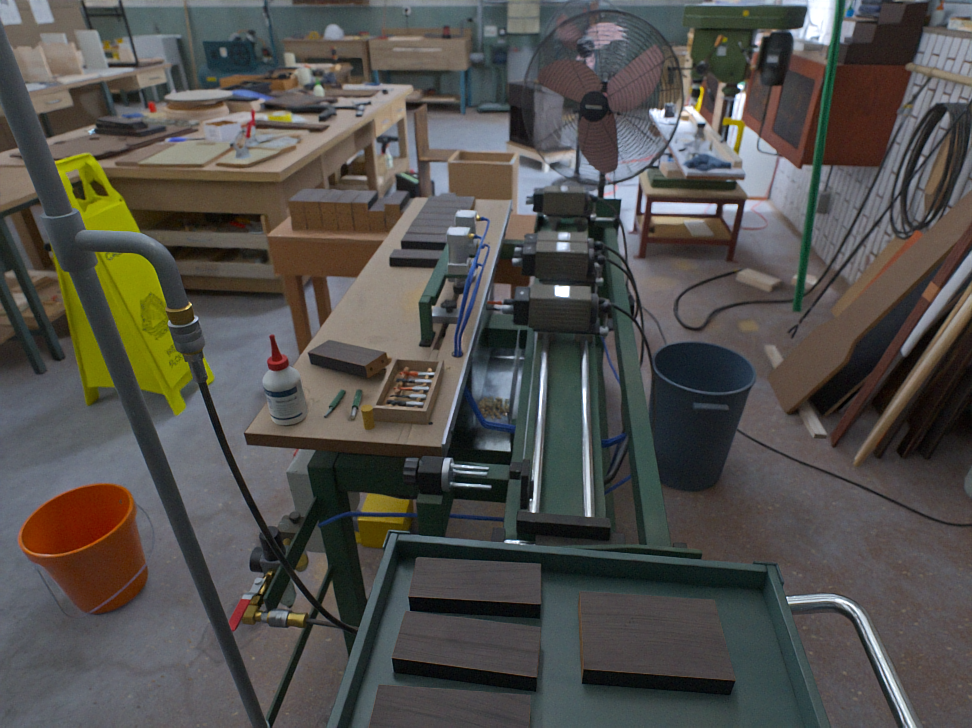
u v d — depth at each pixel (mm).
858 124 3026
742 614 741
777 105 3538
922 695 1460
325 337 1327
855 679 1494
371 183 4498
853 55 2882
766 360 2751
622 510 1976
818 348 2403
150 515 1968
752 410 2432
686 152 3245
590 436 1087
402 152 5326
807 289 3381
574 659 693
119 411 2449
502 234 1847
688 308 3192
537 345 1427
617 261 1935
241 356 2806
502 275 2271
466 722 608
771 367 2701
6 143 5137
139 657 1553
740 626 728
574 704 650
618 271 1869
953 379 1991
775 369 2590
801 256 3077
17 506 2006
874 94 2949
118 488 1686
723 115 3485
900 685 615
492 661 662
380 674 680
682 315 3126
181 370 2446
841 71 2914
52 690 1482
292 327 3040
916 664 1526
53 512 1650
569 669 683
